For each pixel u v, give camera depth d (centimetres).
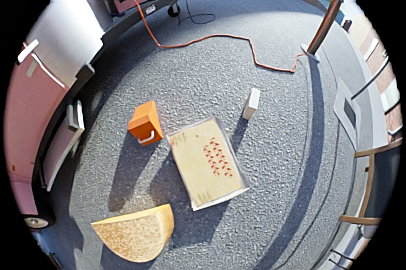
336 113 51.3
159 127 53.3
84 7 14.9
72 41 20.1
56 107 28.5
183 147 45.1
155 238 27.2
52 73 18.4
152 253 25.0
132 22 46.4
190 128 48.7
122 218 33.0
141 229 28.1
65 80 26.6
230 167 41.9
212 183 40.5
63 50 18.1
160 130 53.3
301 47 72.8
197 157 43.7
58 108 30.4
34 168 20.9
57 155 29.2
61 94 28.1
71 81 29.9
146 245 26.1
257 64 64.2
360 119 47.7
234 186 39.7
